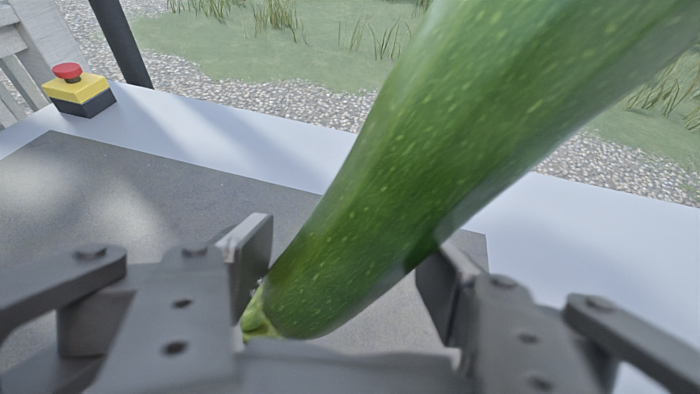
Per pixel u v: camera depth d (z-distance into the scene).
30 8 0.645
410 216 0.076
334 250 0.087
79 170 0.476
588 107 0.060
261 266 0.102
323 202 0.095
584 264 0.440
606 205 0.530
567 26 0.051
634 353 0.053
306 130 0.602
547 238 0.467
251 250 0.087
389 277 0.088
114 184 0.463
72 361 0.059
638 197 0.553
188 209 0.443
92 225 0.410
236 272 0.078
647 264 0.450
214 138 0.560
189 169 0.498
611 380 0.062
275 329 0.108
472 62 0.059
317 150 0.563
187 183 0.477
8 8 0.610
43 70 0.719
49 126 0.542
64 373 0.057
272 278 0.105
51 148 0.503
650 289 0.421
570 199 0.533
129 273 0.066
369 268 0.086
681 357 0.050
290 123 0.614
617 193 0.555
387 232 0.079
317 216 0.095
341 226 0.084
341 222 0.084
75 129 0.543
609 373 0.061
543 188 0.546
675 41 0.052
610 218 0.509
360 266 0.086
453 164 0.067
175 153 0.523
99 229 0.407
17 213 0.413
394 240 0.080
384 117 0.074
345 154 0.562
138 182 0.470
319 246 0.090
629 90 0.060
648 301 0.408
